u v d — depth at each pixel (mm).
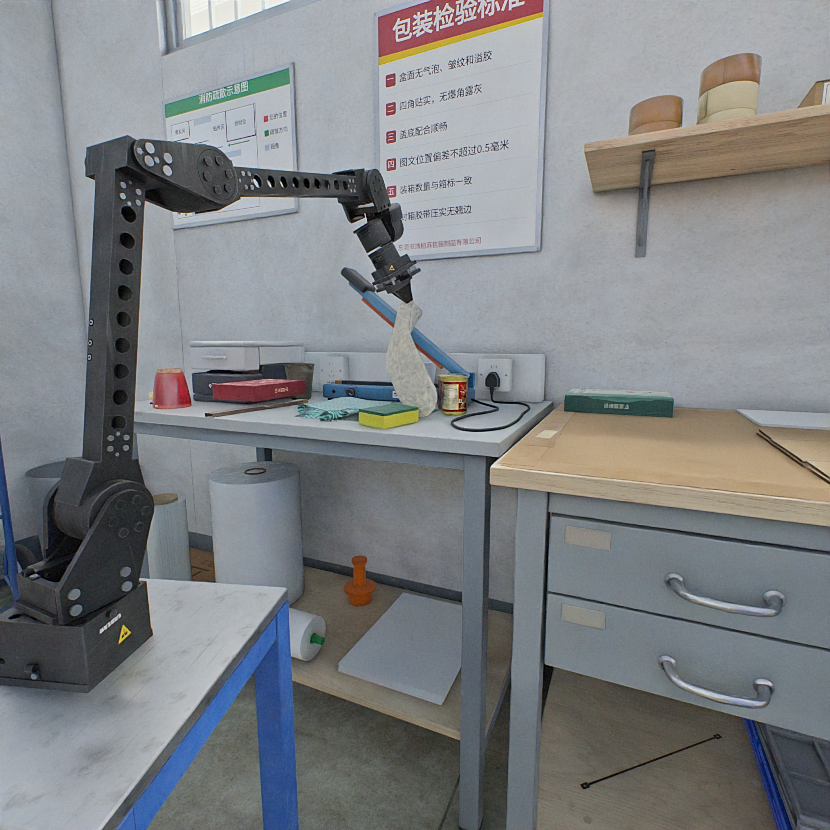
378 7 1356
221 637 518
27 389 1900
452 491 1472
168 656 487
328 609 1376
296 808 671
